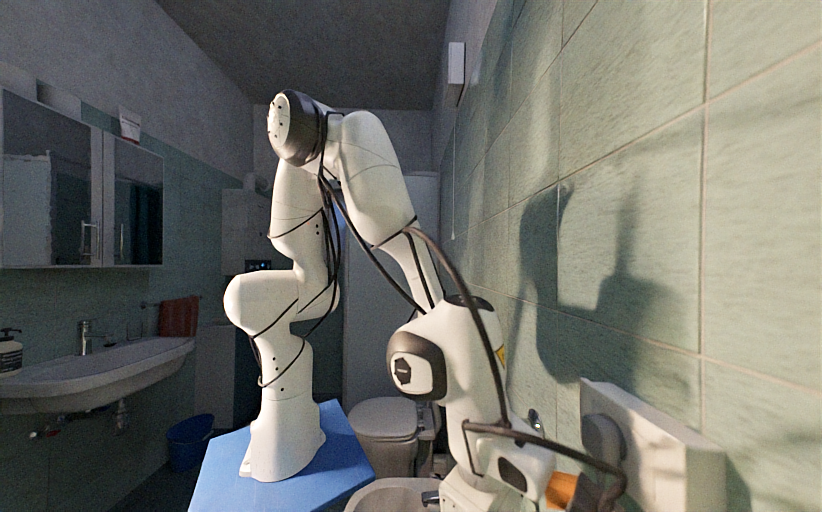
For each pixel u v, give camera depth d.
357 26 1.777
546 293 0.460
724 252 0.212
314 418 0.588
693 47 0.239
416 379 0.312
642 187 0.281
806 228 0.172
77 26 1.309
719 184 0.216
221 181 2.226
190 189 1.919
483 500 0.281
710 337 0.220
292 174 0.479
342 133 0.380
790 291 0.178
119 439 1.491
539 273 0.484
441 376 0.300
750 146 0.199
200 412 1.979
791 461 0.178
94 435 1.378
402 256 0.438
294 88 2.418
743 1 0.207
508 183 0.637
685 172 0.241
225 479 0.516
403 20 1.727
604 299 0.329
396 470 1.368
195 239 1.964
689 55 0.241
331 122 0.395
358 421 1.425
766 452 0.189
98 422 1.393
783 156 0.183
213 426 1.980
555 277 0.433
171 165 1.772
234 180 2.389
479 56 0.920
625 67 0.308
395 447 1.330
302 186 0.487
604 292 0.329
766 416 0.189
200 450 1.748
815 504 0.169
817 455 0.168
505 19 0.683
